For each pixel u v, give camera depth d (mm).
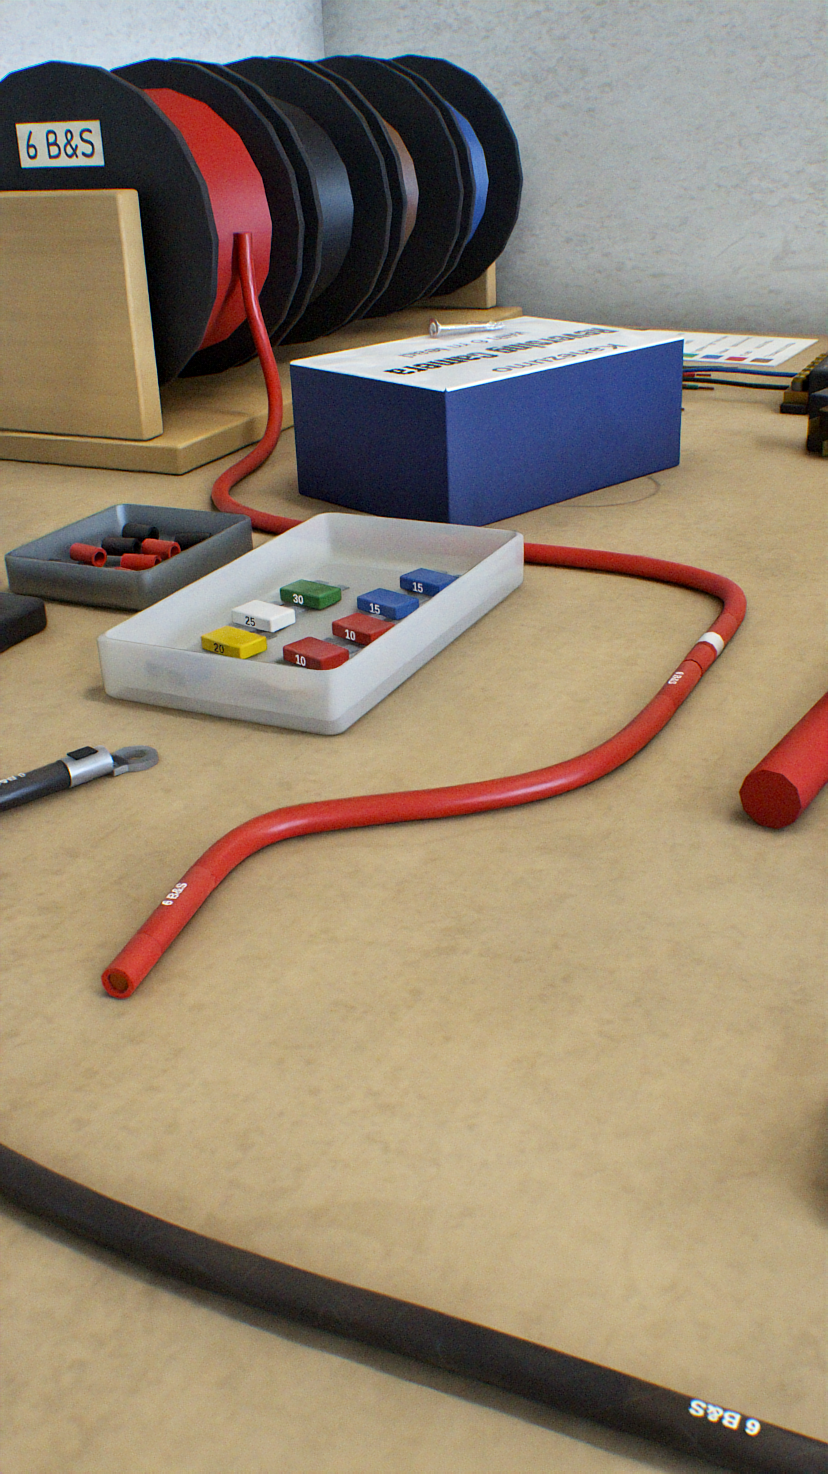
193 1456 195
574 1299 218
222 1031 284
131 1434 199
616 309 1034
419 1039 279
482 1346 201
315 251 745
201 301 671
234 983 299
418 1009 288
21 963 309
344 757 396
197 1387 206
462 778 381
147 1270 227
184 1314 218
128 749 401
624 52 959
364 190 804
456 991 293
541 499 609
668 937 309
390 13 1018
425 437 570
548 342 638
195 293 671
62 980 302
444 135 872
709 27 930
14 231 671
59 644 484
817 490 622
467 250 999
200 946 312
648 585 516
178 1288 223
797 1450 183
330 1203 239
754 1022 280
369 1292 211
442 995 292
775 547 551
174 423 723
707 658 436
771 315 988
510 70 997
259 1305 215
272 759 396
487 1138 253
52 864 348
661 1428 189
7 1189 238
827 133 925
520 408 584
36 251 670
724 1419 188
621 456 636
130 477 687
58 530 553
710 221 980
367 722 417
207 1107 263
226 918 322
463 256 1003
